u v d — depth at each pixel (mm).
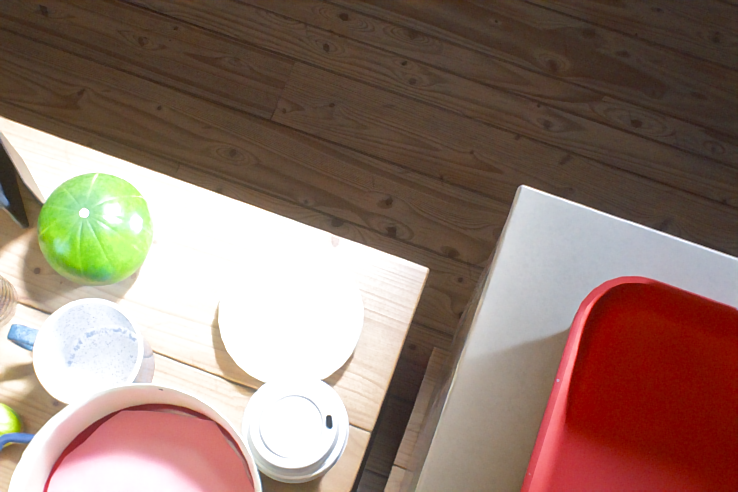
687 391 900
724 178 2038
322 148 2046
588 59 2107
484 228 2004
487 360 907
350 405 1047
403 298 1078
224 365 1057
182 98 2073
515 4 2140
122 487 970
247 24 2120
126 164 1117
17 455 1029
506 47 2112
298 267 1073
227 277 1083
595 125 2066
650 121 2070
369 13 2130
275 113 2066
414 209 2013
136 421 988
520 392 900
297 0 2137
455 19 2129
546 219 944
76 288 1078
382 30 2120
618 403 896
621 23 2131
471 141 2054
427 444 1053
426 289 1968
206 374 1054
